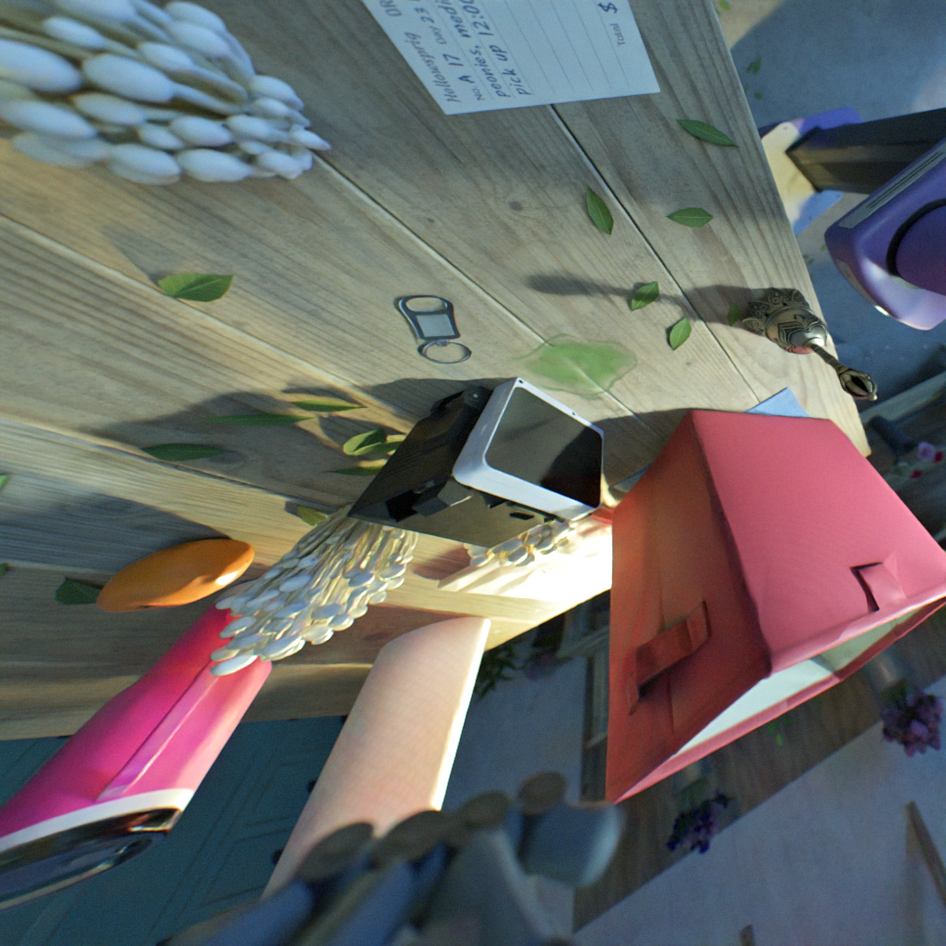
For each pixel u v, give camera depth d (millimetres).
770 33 969
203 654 290
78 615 300
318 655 437
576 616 1562
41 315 200
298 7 177
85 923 997
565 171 258
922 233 396
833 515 358
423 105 212
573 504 293
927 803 1220
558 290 303
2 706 318
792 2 949
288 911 85
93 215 188
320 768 1481
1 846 203
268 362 253
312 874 90
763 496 343
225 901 1171
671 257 326
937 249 375
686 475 371
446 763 402
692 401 442
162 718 255
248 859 1243
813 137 896
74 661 321
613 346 355
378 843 97
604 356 357
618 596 381
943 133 507
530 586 509
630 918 1166
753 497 337
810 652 227
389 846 97
